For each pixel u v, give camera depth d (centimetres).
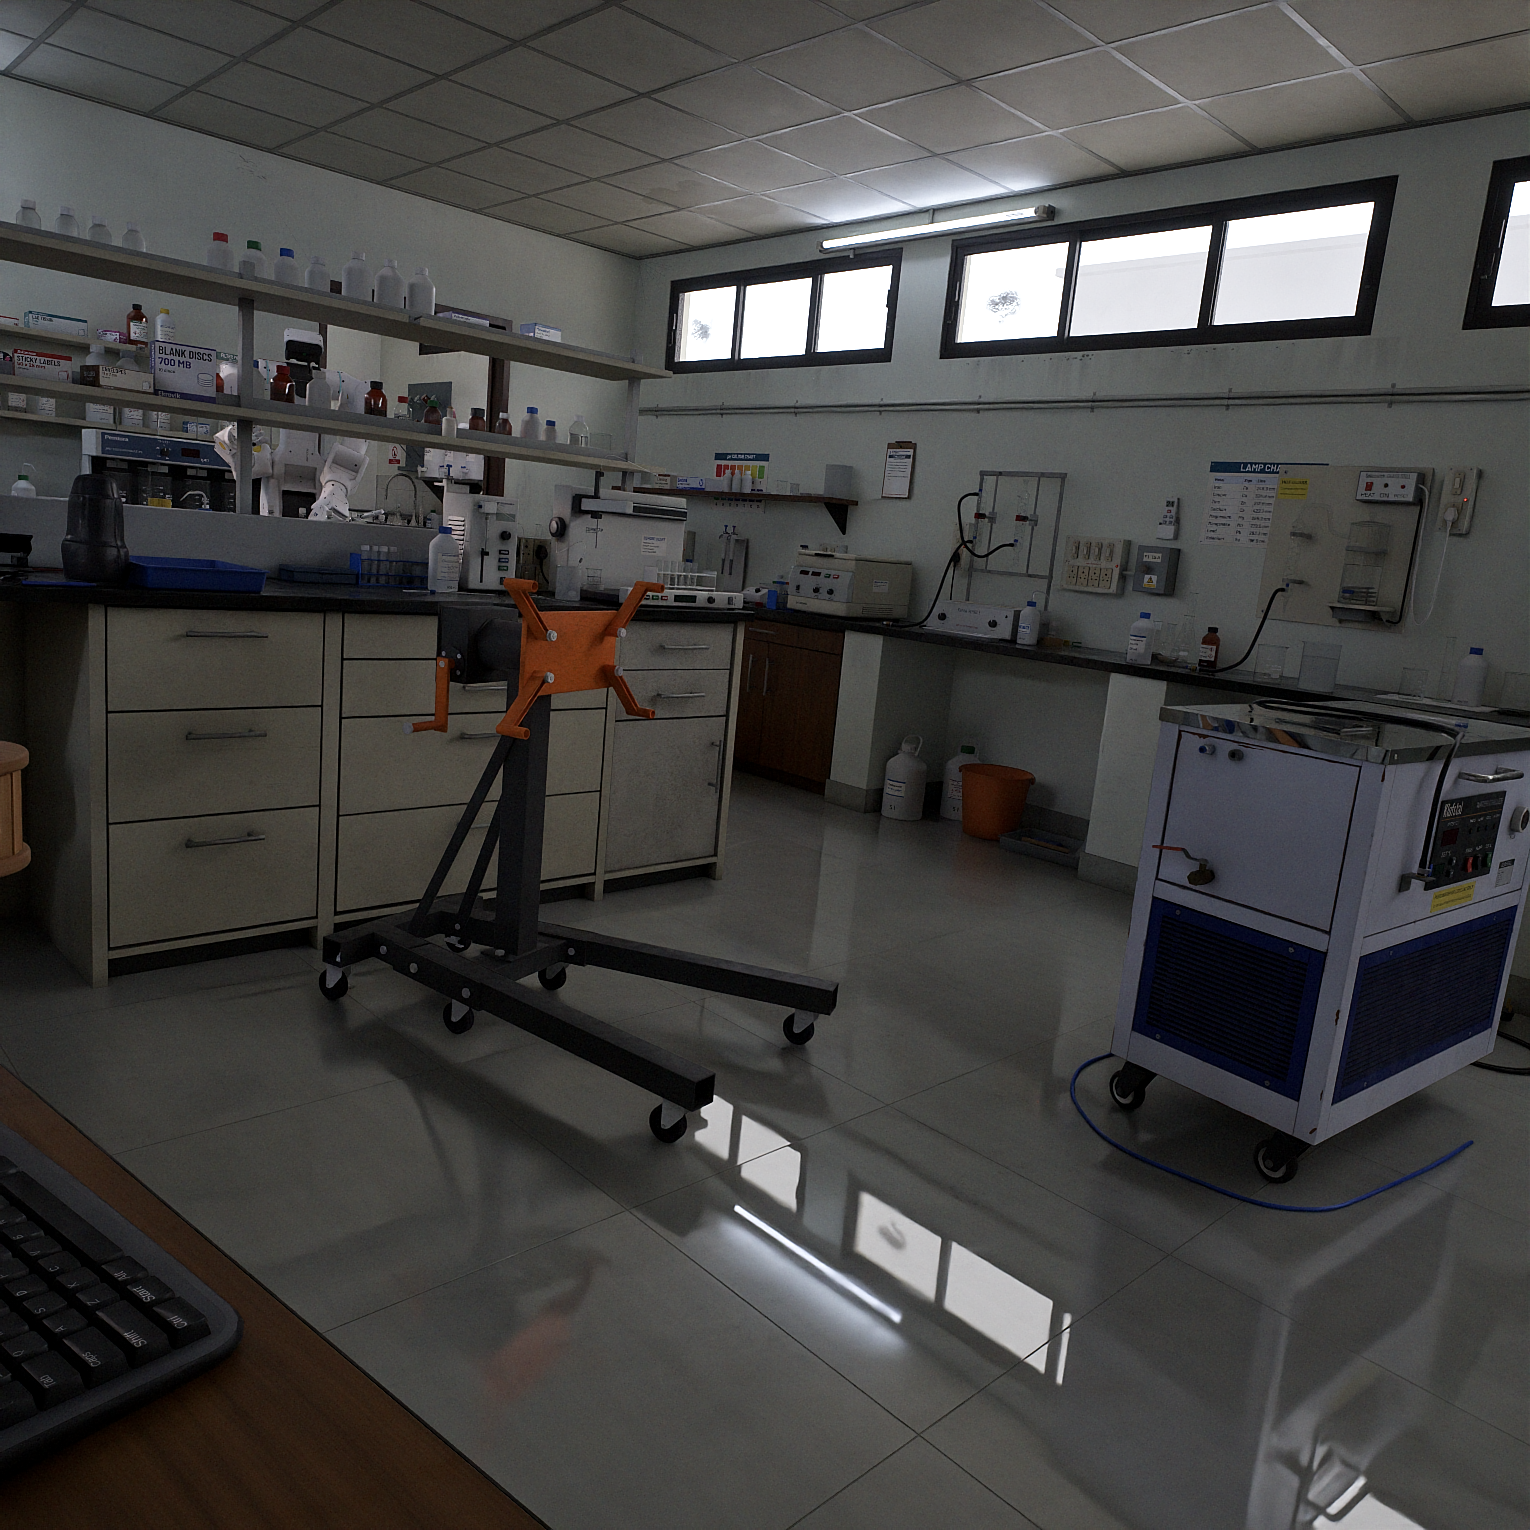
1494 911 241.5
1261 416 413.0
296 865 278.7
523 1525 47.4
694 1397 149.8
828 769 506.4
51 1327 52.4
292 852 277.4
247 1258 168.8
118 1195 66.7
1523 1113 257.7
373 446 895.6
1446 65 327.8
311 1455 49.9
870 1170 208.6
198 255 506.0
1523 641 359.6
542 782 252.1
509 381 617.4
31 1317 53.1
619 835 345.8
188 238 502.1
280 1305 58.9
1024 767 492.5
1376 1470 148.2
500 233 598.4
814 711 510.5
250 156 512.4
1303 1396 160.6
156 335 489.7
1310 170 396.5
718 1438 143.4
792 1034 258.6
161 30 389.5
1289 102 362.5
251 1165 192.2
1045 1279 181.5
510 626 245.6
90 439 457.0
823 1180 203.9
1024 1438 148.1
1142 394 443.1
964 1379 157.7
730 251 603.3
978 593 504.3
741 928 331.6
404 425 334.6
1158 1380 161.1
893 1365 159.1
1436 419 373.3
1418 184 373.1
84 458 464.4
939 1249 186.8
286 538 312.6
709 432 622.9
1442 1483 147.1
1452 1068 244.3
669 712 349.9
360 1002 258.8
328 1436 51.0
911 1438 146.3
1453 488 364.8
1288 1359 168.0
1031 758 489.8
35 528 272.9
